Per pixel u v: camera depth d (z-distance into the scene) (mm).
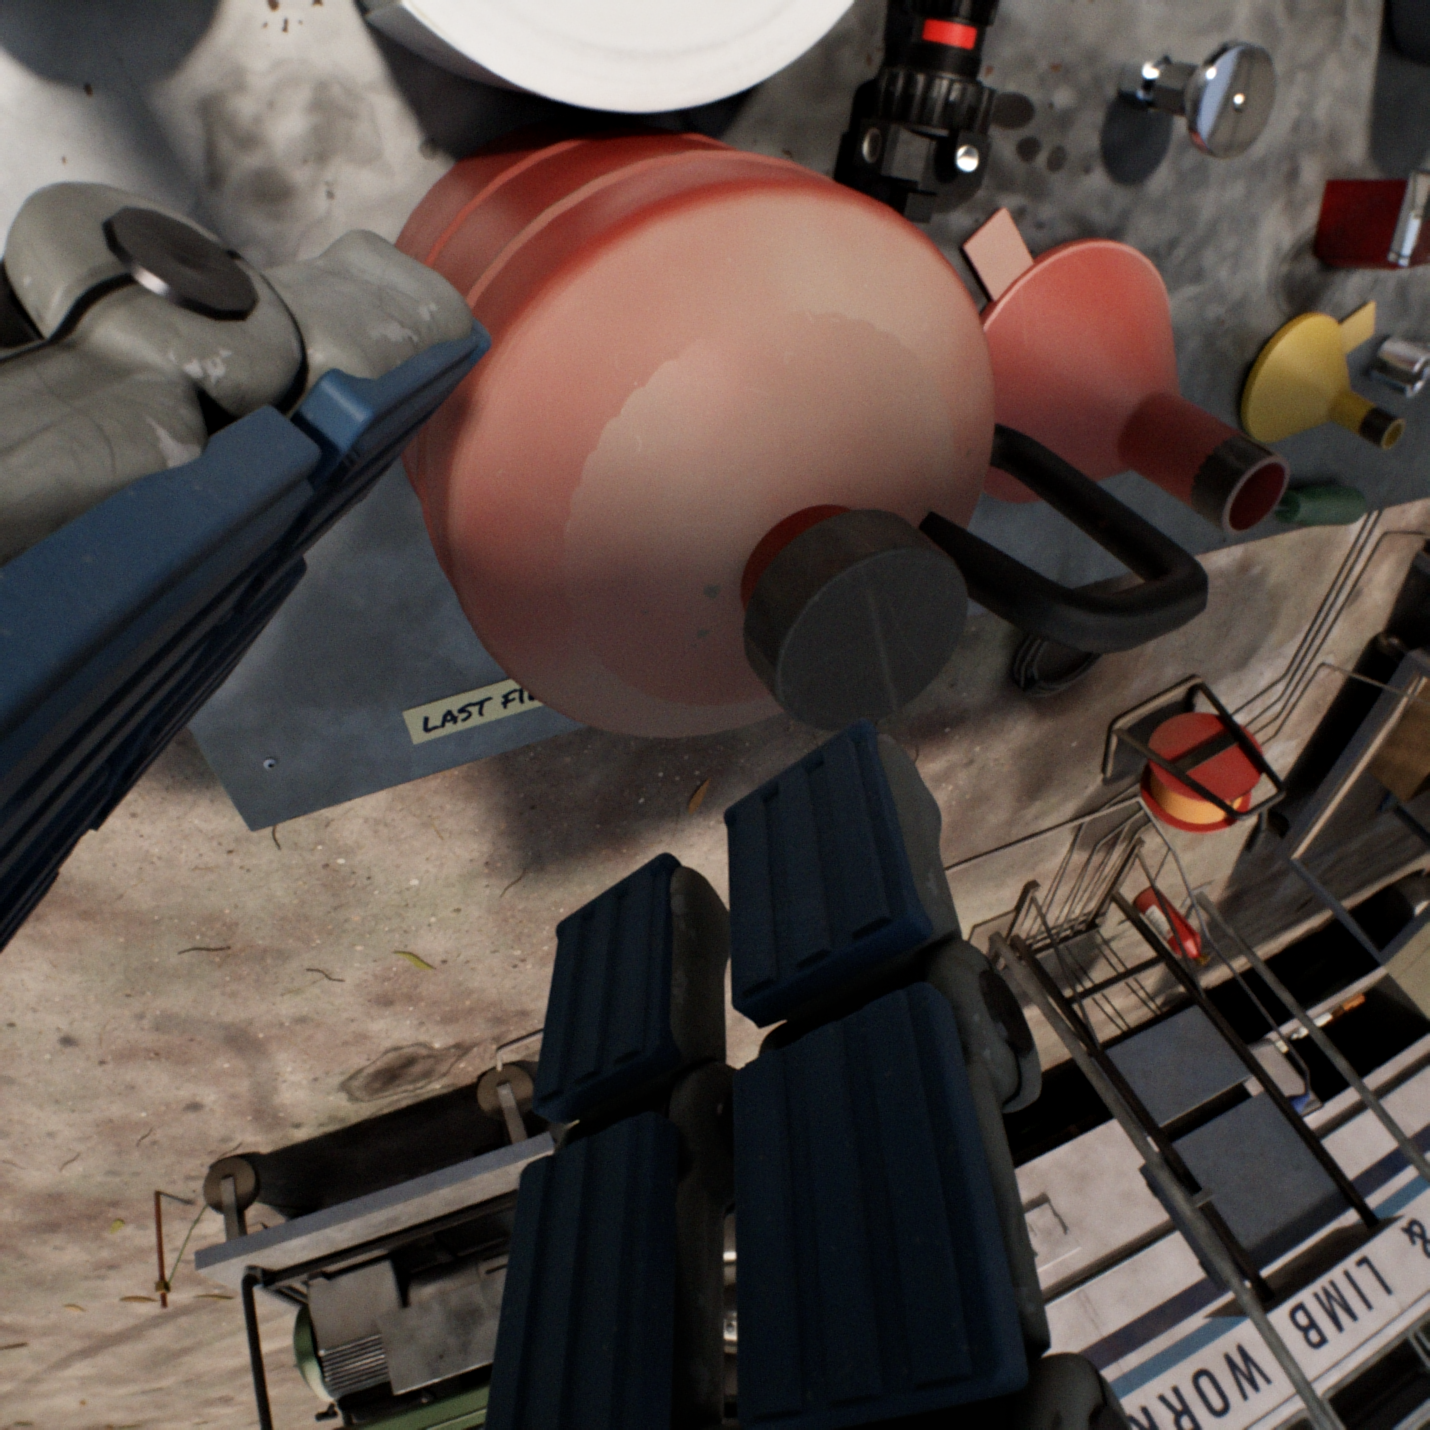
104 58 212
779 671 189
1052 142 337
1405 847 4343
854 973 72
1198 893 3320
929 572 183
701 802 1772
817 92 296
